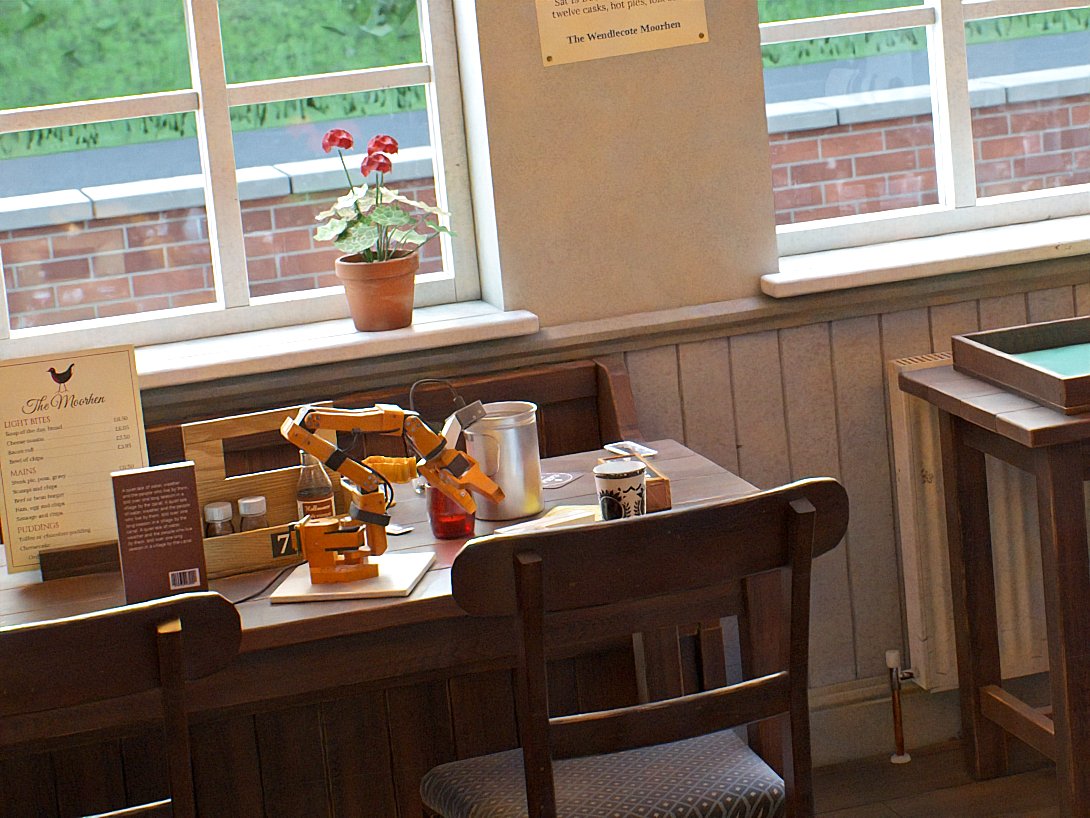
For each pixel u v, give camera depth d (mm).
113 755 4738
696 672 5043
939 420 5464
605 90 5392
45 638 3583
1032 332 5497
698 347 5508
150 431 5135
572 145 5385
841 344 5599
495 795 4137
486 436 4507
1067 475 5055
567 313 5419
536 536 3812
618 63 5394
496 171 5345
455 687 4908
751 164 5499
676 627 4902
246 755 4808
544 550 3819
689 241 5478
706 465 4769
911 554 5608
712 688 5034
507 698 4939
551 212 5387
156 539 4232
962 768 5593
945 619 5630
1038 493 5097
